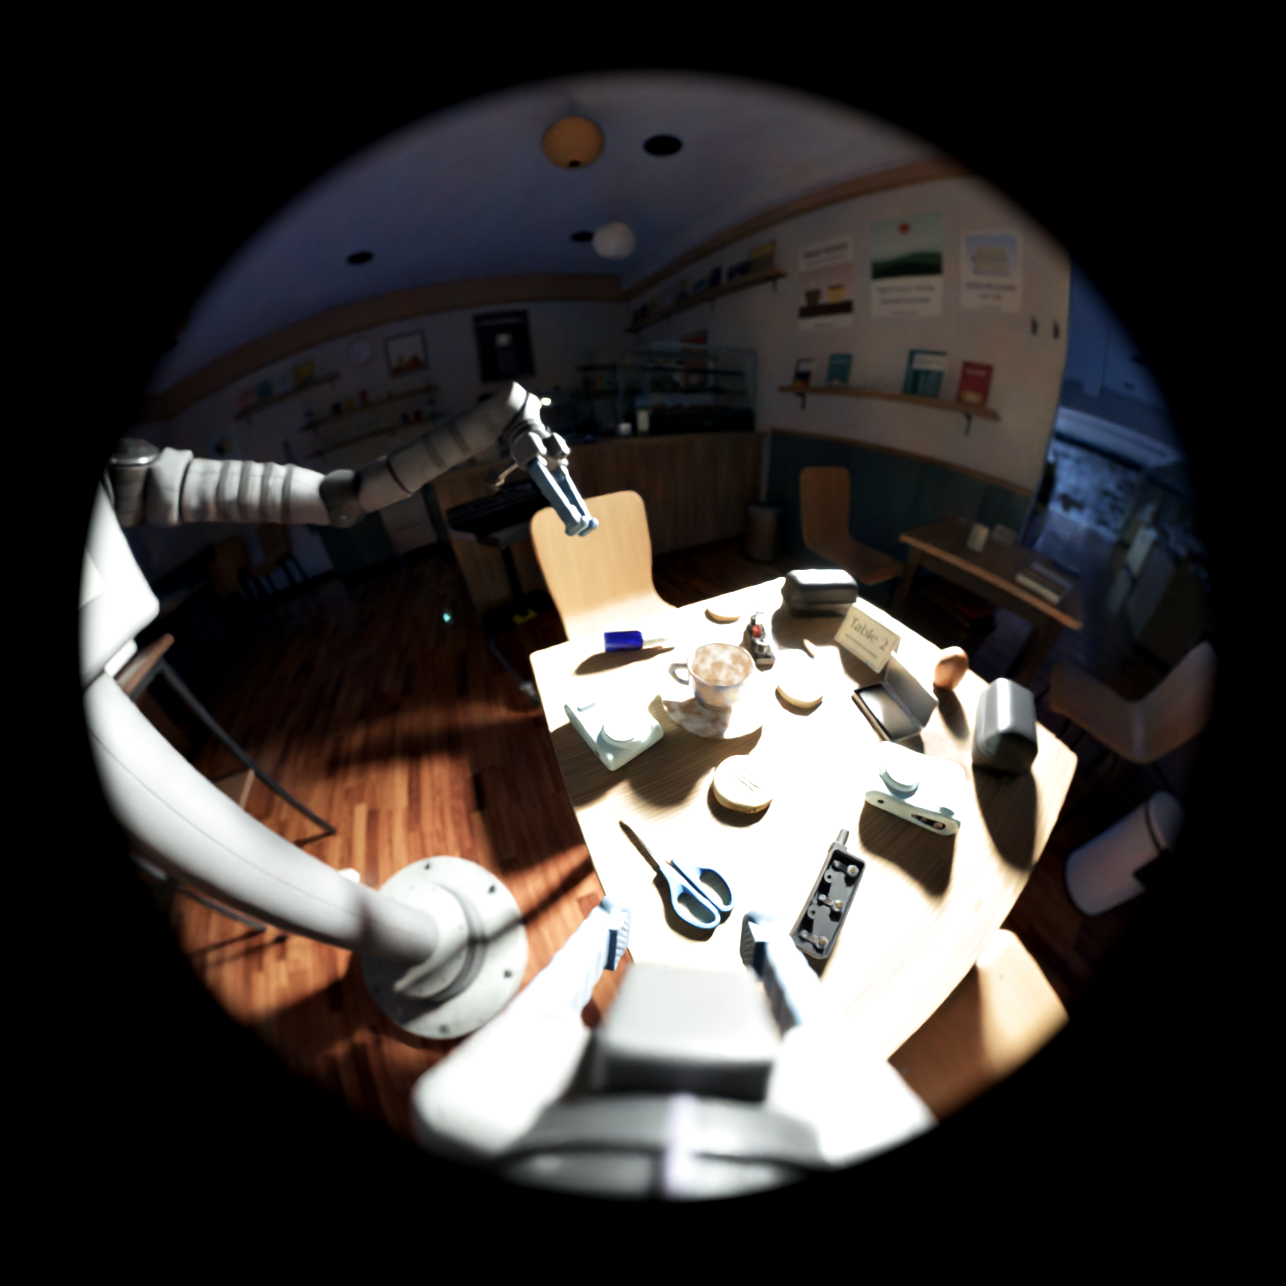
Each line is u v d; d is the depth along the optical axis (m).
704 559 2.546
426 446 0.440
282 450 2.153
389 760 1.172
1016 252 0.441
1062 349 0.537
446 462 0.472
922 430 1.313
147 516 0.157
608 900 0.162
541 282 2.537
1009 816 0.248
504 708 1.416
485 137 0.549
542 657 0.538
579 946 0.116
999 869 0.208
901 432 1.422
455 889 0.762
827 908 0.212
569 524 0.483
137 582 0.139
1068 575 0.744
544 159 0.828
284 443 2.096
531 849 0.923
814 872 0.259
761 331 1.883
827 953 0.179
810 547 1.576
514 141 0.632
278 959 0.450
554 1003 0.072
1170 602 0.940
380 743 1.240
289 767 1.077
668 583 2.257
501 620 1.776
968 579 0.841
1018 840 0.223
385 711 1.397
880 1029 0.134
